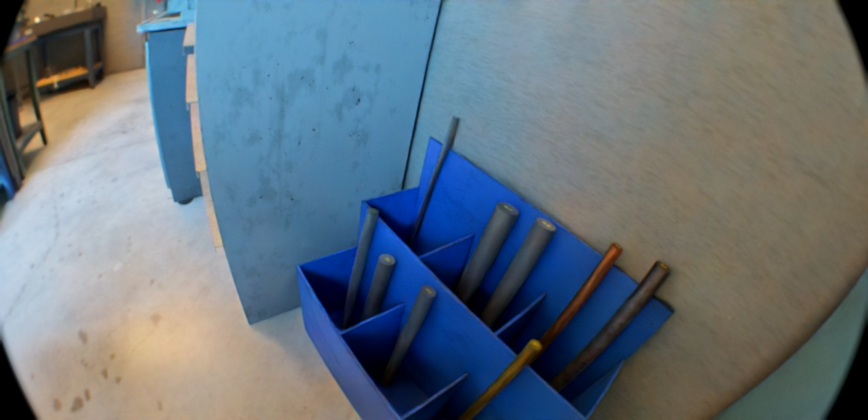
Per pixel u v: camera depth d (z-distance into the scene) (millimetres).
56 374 361
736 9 245
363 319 715
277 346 757
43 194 802
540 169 574
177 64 811
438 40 690
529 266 546
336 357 624
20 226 605
